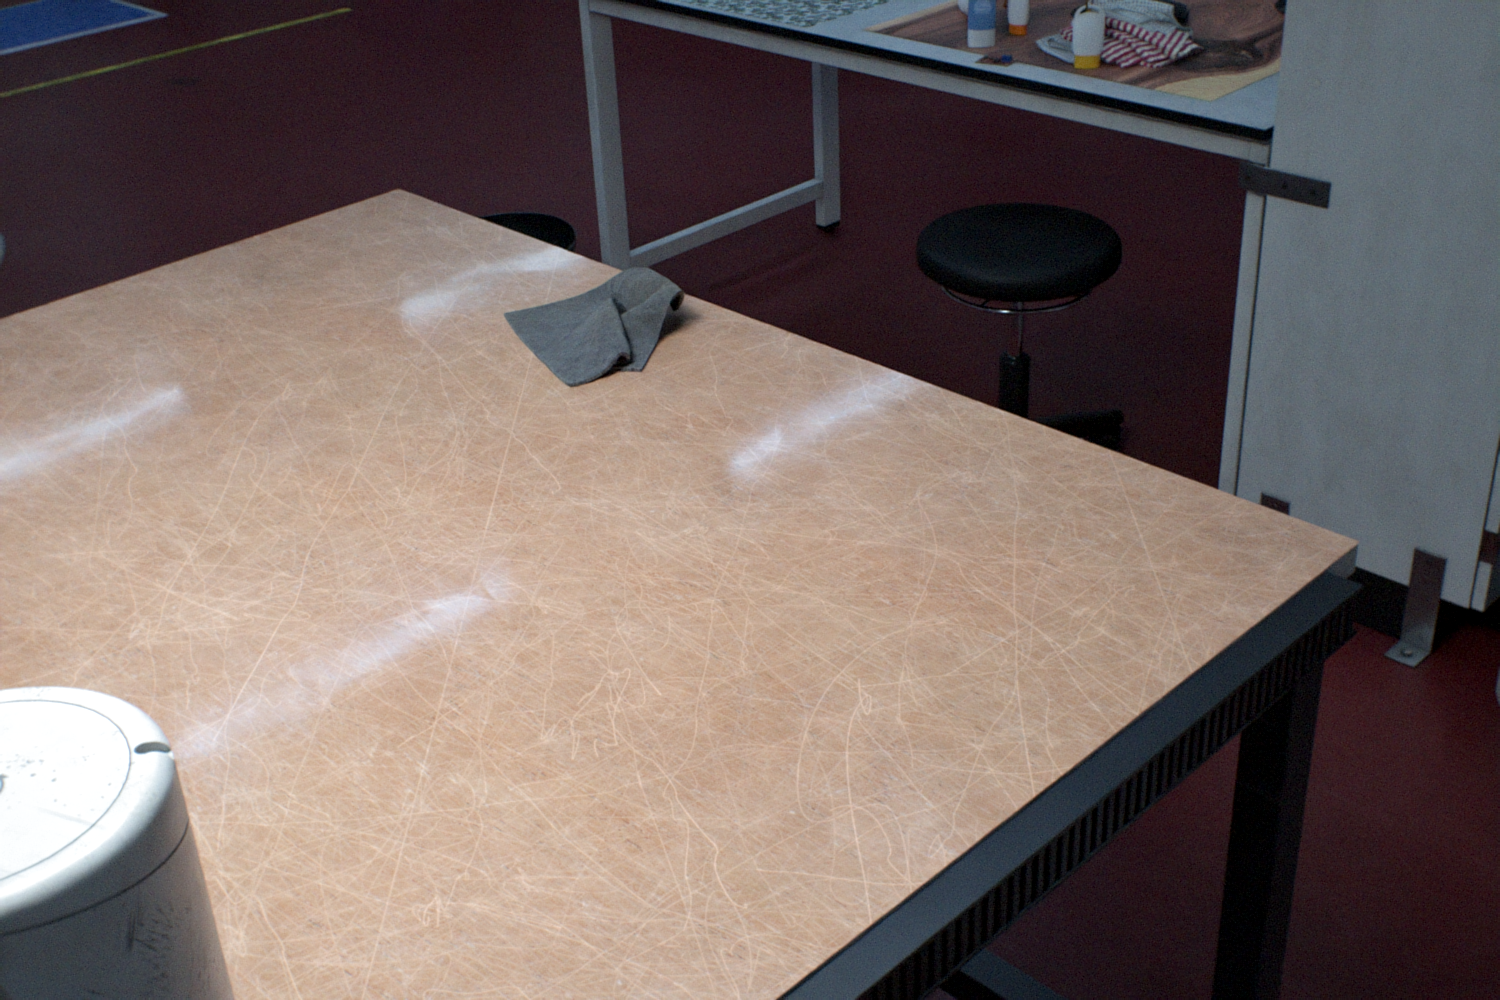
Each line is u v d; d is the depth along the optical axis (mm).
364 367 1742
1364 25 2416
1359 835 2357
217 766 1191
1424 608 2685
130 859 691
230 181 4929
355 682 1270
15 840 686
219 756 1200
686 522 1449
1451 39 2337
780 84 5513
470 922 1048
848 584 1355
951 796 1129
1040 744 1172
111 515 1502
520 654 1292
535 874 1082
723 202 4604
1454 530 2604
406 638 1317
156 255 4450
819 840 1098
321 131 5298
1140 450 3323
